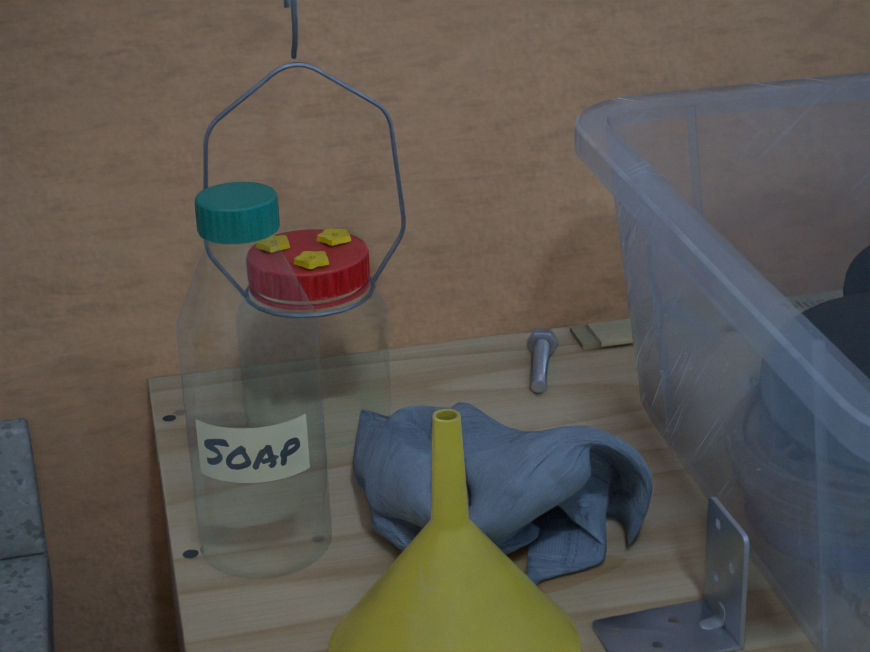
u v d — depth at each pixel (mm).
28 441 1022
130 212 995
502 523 791
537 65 1012
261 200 770
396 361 1049
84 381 1033
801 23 1037
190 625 797
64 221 989
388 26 982
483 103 1014
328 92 991
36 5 935
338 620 796
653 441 944
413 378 1026
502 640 724
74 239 995
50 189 979
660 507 880
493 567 734
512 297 1072
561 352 1052
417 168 1022
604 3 1005
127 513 1077
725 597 770
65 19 941
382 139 1010
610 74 1024
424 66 997
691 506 879
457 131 1018
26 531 1046
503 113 1020
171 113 976
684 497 888
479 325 1075
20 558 1053
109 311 1018
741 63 1039
